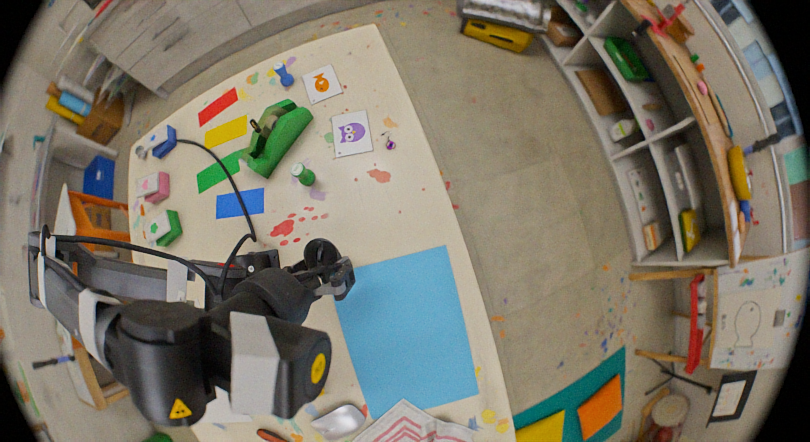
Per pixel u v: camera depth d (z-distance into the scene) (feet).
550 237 3.369
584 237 3.367
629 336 3.164
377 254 1.395
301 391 0.449
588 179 3.469
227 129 1.480
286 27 3.773
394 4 3.854
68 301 0.228
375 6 3.848
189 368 0.326
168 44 2.491
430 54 3.694
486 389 1.305
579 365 3.139
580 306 3.252
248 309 0.603
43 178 1.228
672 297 3.215
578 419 2.990
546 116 3.581
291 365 0.415
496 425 1.271
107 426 1.543
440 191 1.431
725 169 1.151
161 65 2.788
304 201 1.427
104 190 3.173
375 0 3.819
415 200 1.426
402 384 1.309
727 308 1.202
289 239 1.403
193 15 2.300
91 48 1.670
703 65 1.165
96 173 2.909
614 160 3.248
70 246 0.389
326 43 1.555
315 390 0.520
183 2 1.937
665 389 2.841
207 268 0.860
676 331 3.029
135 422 2.431
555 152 3.512
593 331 3.200
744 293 0.900
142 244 1.397
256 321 0.526
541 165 3.486
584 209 3.415
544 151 3.511
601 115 3.338
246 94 1.511
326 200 1.427
